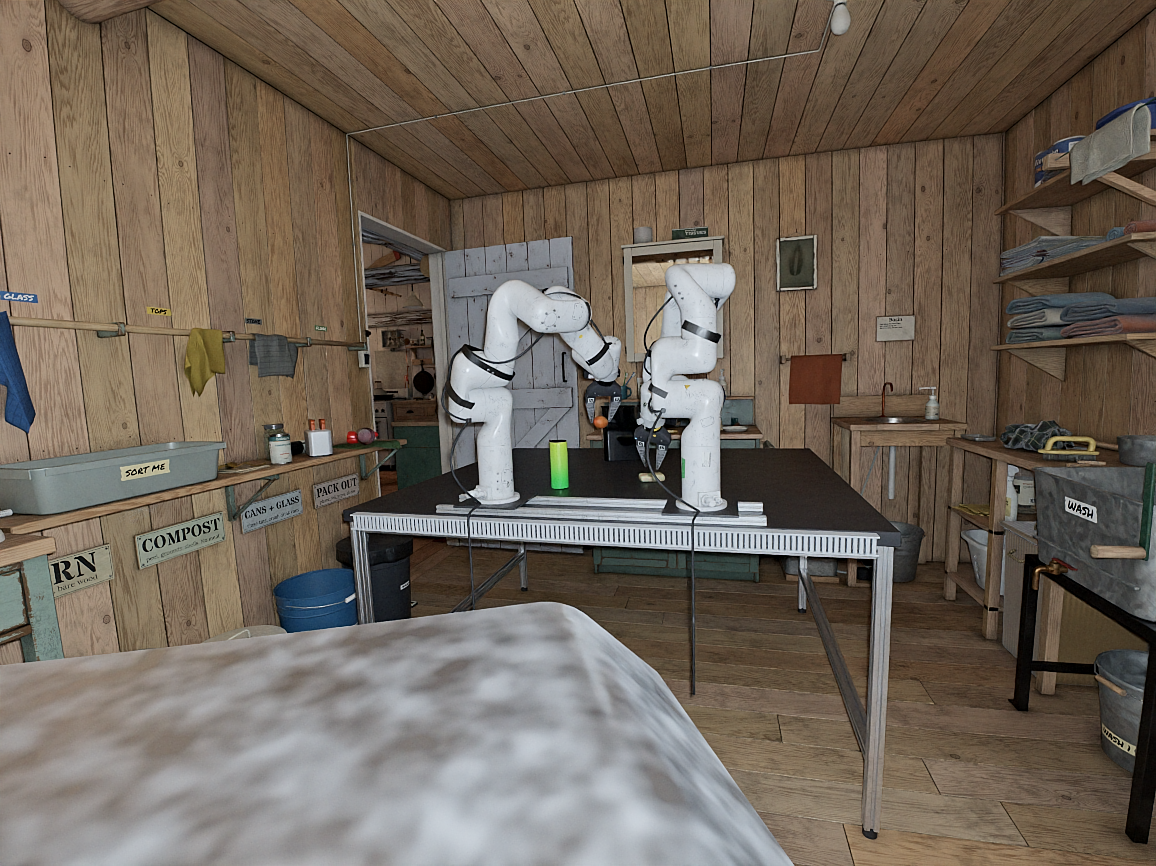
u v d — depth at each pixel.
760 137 2.664
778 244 2.958
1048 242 2.000
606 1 1.640
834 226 2.893
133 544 1.525
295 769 0.203
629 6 1.667
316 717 0.236
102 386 1.448
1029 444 1.939
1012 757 1.442
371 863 0.161
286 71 1.931
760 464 1.999
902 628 2.215
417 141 2.572
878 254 2.853
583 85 2.130
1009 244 2.637
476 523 1.365
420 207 3.094
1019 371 2.574
